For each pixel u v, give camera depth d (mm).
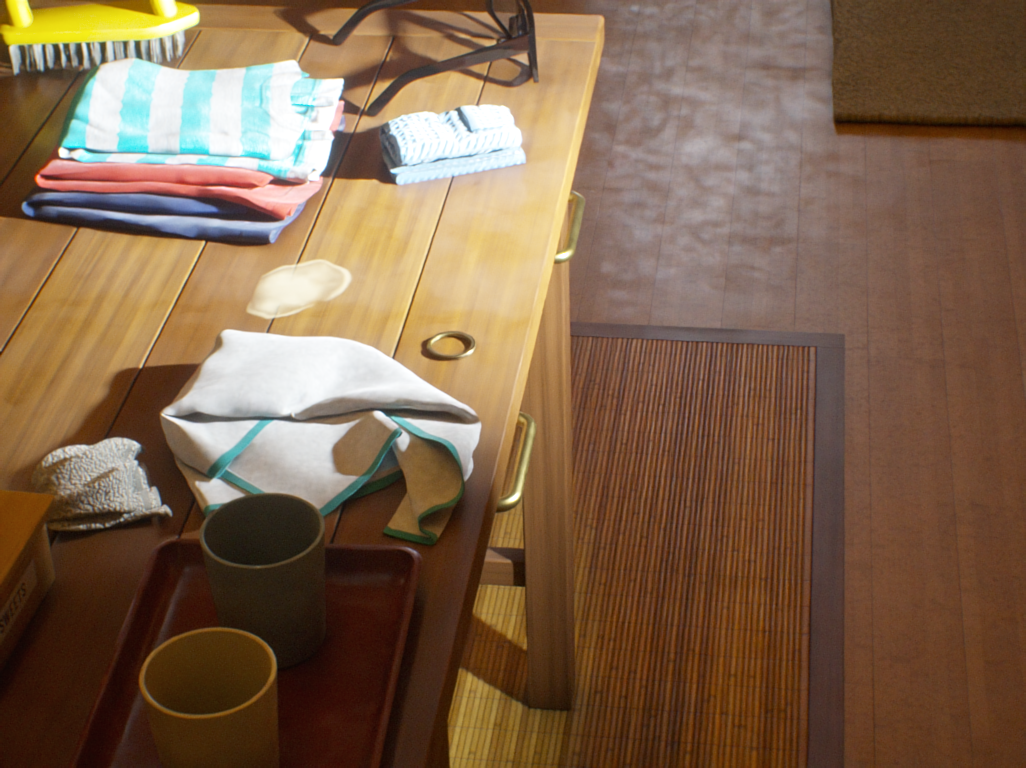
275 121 1583
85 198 1512
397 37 1769
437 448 1237
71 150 1543
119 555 1187
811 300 2802
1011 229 2945
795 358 2684
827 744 2091
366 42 1763
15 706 1083
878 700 2144
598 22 1783
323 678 1086
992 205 3005
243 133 1565
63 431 1292
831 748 2087
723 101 3312
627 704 2150
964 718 2118
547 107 1650
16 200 1546
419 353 1355
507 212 1509
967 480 2454
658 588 2306
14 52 1716
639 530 2393
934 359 2673
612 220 3001
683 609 2273
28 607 1133
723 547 2362
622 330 2752
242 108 1608
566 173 1559
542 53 1735
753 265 2883
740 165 3130
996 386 2617
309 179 1538
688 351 2705
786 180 3086
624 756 2087
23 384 1337
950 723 2112
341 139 1614
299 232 1493
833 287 2828
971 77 3335
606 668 2197
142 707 1072
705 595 2294
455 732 2122
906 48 3433
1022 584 2292
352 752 1040
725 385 2637
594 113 3290
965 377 2636
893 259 2886
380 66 1724
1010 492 2432
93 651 1118
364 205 1523
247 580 1053
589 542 2378
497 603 2291
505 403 1304
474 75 1702
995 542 2355
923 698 2144
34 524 1115
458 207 1517
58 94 1694
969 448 2508
